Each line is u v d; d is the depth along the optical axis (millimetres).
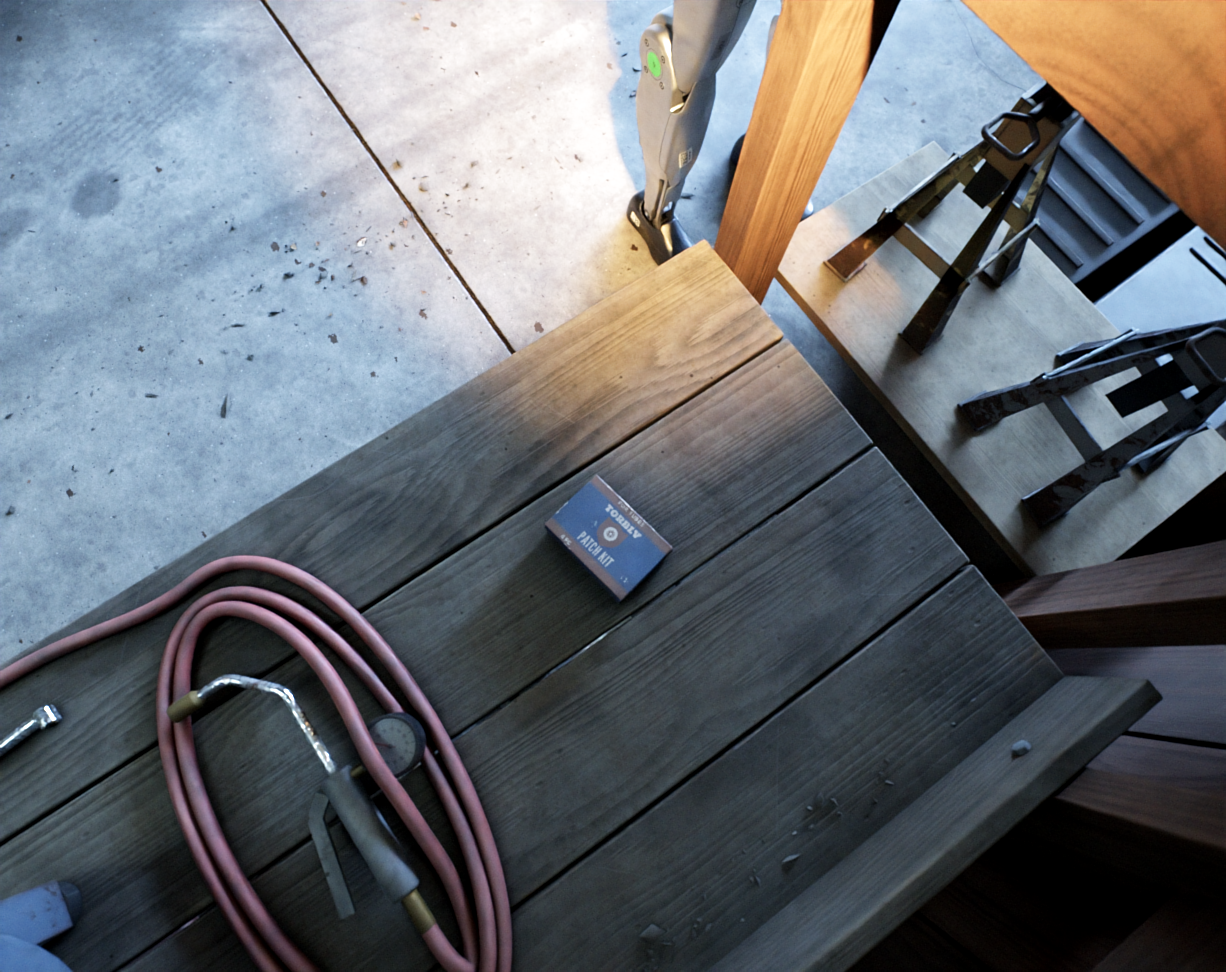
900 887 449
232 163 1200
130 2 1297
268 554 593
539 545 598
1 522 1022
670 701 564
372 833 503
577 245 1162
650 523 604
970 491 761
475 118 1232
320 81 1255
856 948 438
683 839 536
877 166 1213
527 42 1280
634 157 1212
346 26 1286
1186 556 530
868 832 538
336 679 532
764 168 599
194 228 1164
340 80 1252
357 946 513
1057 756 471
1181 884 388
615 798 543
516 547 597
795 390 640
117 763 546
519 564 593
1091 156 1089
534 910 521
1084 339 814
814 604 586
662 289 667
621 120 1234
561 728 557
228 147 1209
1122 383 798
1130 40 332
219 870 519
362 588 586
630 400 635
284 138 1216
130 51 1265
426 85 1251
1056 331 816
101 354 1098
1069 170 1094
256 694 561
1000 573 1018
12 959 382
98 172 1192
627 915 521
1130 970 362
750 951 494
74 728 553
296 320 1118
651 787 546
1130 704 480
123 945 512
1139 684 485
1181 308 951
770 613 584
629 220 1168
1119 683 503
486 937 499
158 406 1075
